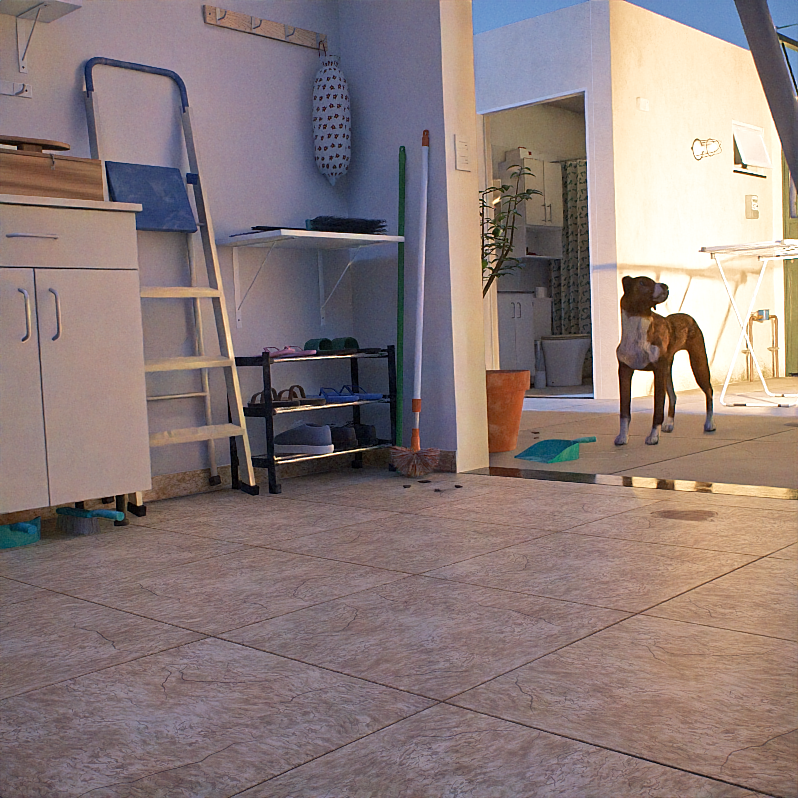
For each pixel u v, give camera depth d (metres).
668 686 1.431
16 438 2.581
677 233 7.467
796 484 3.106
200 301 3.458
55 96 3.062
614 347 6.922
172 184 3.312
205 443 3.482
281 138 3.708
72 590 2.148
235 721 1.370
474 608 1.875
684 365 7.575
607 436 4.663
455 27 3.630
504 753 1.229
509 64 7.326
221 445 3.532
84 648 1.731
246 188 3.595
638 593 1.930
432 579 2.109
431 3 3.591
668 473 3.444
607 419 5.500
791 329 8.676
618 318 6.884
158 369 3.127
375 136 3.826
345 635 1.741
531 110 9.182
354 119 3.894
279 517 2.918
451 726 1.320
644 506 2.844
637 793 1.109
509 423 4.229
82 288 2.709
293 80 3.746
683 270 7.542
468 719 1.341
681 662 1.530
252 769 1.214
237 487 3.494
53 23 3.054
